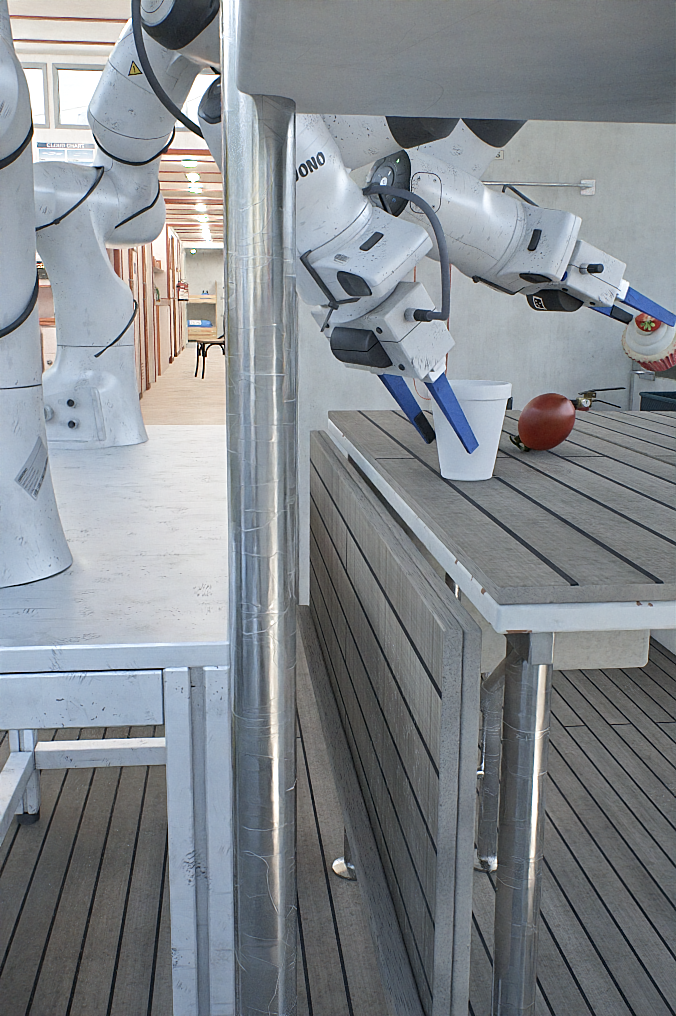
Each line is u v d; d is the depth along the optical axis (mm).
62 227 1332
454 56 350
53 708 609
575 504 825
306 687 2403
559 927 1483
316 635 1438
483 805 1624
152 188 1403
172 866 636
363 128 779
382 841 854
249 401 442
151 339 11388
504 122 964
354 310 815
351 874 1604
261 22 310
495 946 699
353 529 1017
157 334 12469
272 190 426
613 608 595
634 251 2831
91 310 1396
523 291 1041
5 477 721
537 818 669
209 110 734
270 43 335
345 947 1434
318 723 2197
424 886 671
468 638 599
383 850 849
